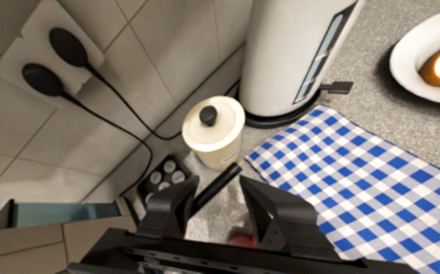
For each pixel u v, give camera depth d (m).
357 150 0.202
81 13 0.181
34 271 0.142
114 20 0.203
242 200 0.254
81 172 0.375
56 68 0.179
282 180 0.228
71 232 0.197
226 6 0.274
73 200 0.439
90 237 0.213
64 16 0.154
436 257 0.147
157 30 0.240
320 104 0.240
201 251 0.056
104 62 0.231
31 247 0.154
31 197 0.344
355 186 0.189
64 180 0.363
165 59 0.282
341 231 0.184
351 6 0.118
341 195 0.192
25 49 0.155
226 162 0.233
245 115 0.285
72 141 0.299
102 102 0.275
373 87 0.220
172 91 0.348
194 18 0.258
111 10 0.194
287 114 0.239
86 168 0.374
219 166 0.250
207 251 0.056
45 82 0.173
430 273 0.145
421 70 0.194
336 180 0.199
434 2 0.218
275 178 0.233
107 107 0.288
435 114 0.183
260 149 0.252
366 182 0.186
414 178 0.172
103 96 0.268
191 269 0.070
